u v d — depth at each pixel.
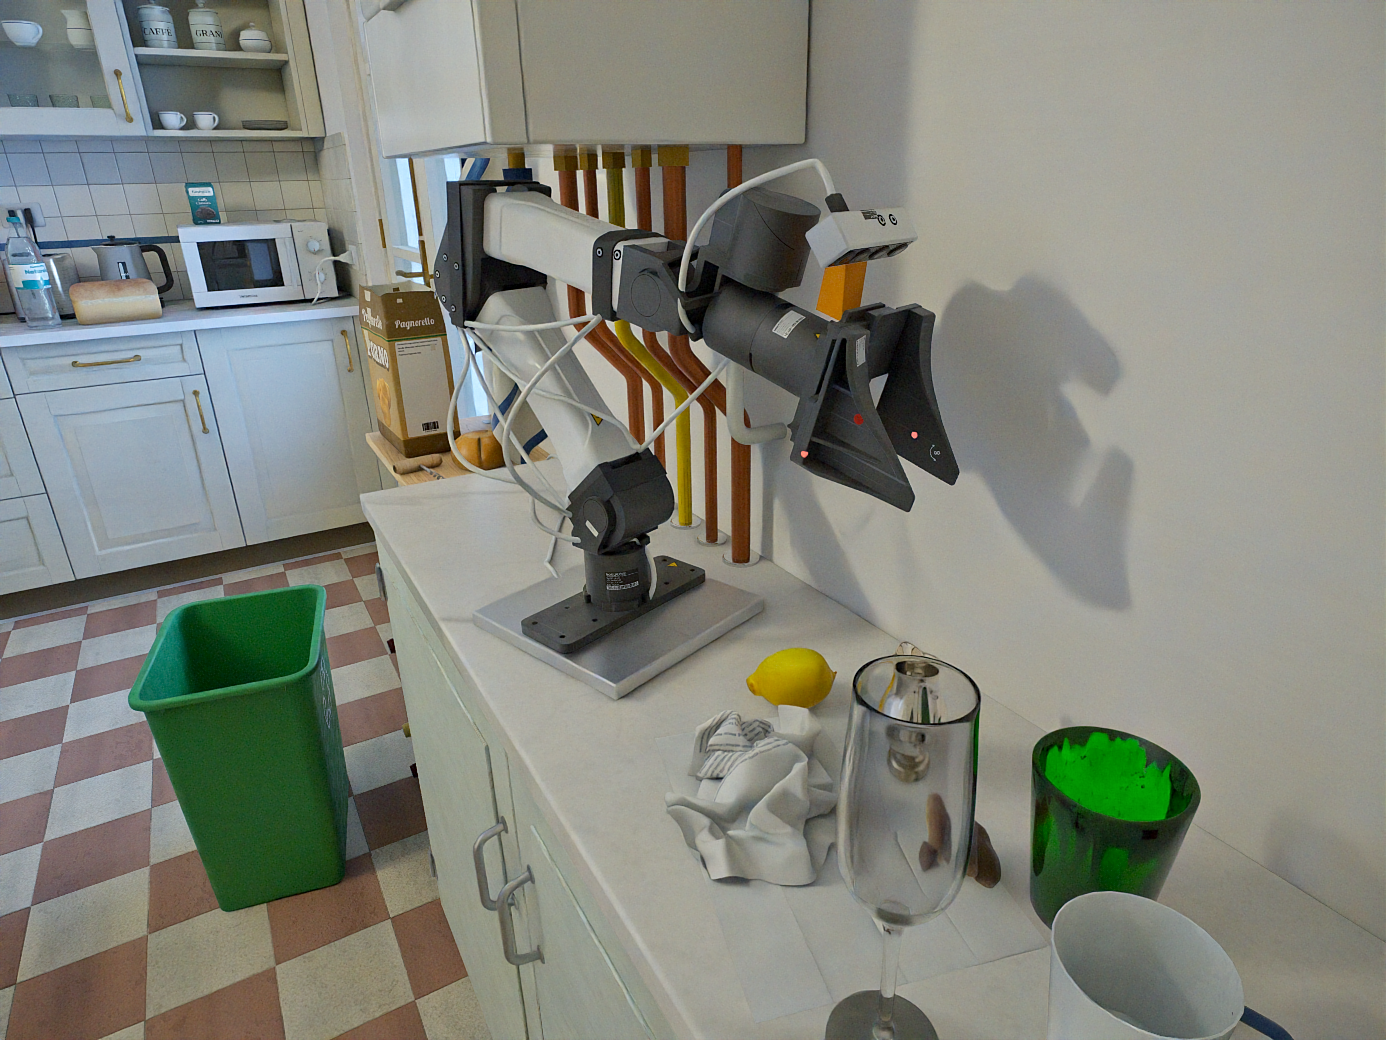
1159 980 0.423
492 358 0.791
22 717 2.225
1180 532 0.538
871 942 0.487
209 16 2.718
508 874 0.863
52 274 2.638
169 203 2.994
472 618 0.858
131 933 1.573
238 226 2.775
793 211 0.566
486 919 1.036
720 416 1.006
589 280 0.698
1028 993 0.455
